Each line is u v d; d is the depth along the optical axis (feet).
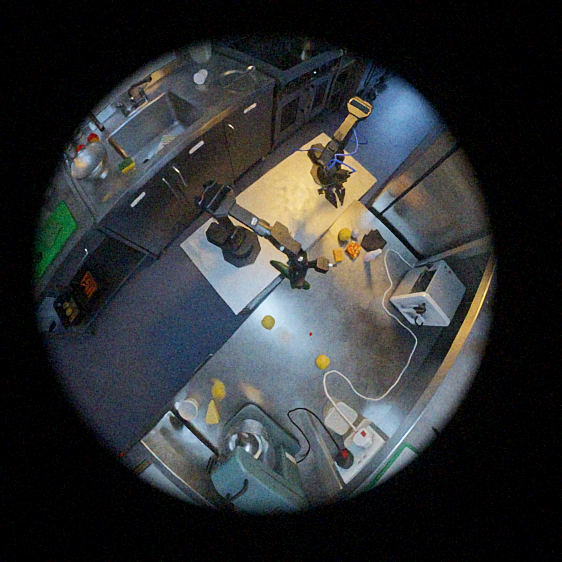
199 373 2.727
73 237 3.121
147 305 5.788
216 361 2.763
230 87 3.788
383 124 7.254
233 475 1.455
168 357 5.520
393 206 2.808
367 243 3.055
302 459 2.446
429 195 2.173
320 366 2.622
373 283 2.988
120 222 3.650
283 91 4.240
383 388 2.692
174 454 1.917
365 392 2.685
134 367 5.432
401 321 2.880
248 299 3.174
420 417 1.132
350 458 1.306
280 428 2.521
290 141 6.915
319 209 3.468
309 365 2.765
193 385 2.693
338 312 2.905
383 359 2.775
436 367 2.428
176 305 5.803
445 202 2.041
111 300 5.794
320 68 4.430
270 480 1.540
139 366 5.444
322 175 3.455
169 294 5.859
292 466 2.049
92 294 4.621
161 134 4.659
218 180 5.375
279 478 1.656
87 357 5.426
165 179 3.862
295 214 3.444
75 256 3.321
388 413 2.583
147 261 6.039
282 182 3.559
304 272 2.259
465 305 2.666
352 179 3.600
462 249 2.038
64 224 3.131
